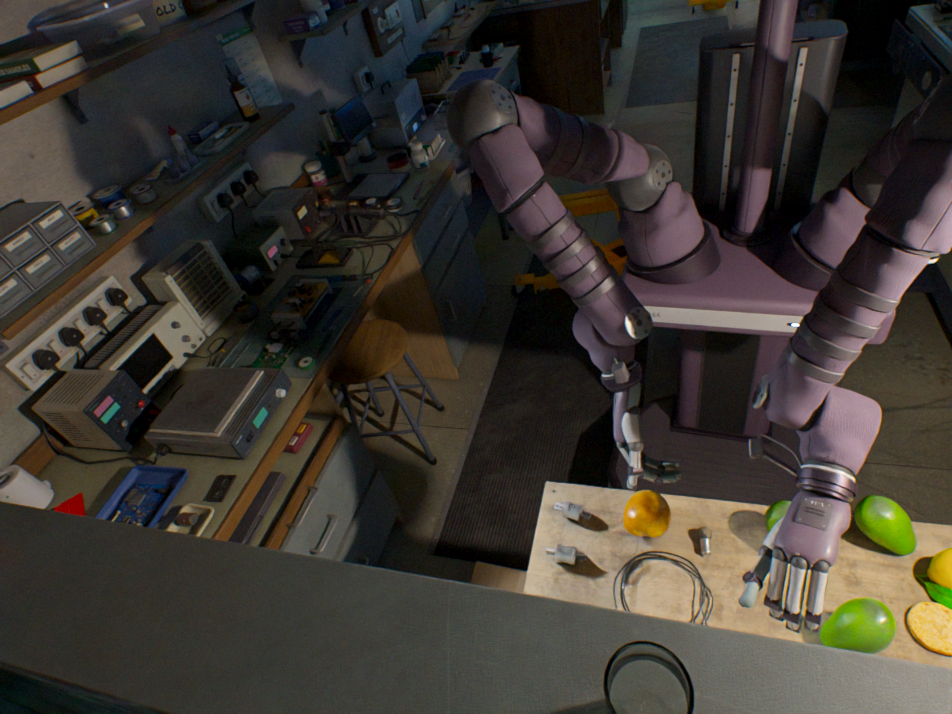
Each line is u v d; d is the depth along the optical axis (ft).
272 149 6.837
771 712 1.334
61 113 4.484
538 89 13.661
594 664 1.482
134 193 4.588
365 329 6.326
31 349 4.209
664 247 3.223
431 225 6.634
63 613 1.910
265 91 6.686
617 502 3.232
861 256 1.879
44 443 4.374
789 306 3.031
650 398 6.880
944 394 6.137
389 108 7.673
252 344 5.057
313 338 4.945
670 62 15.379
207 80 5.863
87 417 4.033
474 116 2.340
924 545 2.744
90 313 4.544
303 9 6.848
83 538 2.136
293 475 4.595
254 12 6.481
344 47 8.241
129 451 4.333
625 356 2.804
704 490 4.952
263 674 1.629
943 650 2.387
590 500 3.275
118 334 4.766
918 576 2.636
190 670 1.680
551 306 8.571
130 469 4.184
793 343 2.166
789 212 3.650
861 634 2.334
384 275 5.568
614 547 3.039
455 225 7.362
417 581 1.748
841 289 1.941
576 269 2.481
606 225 9.959
